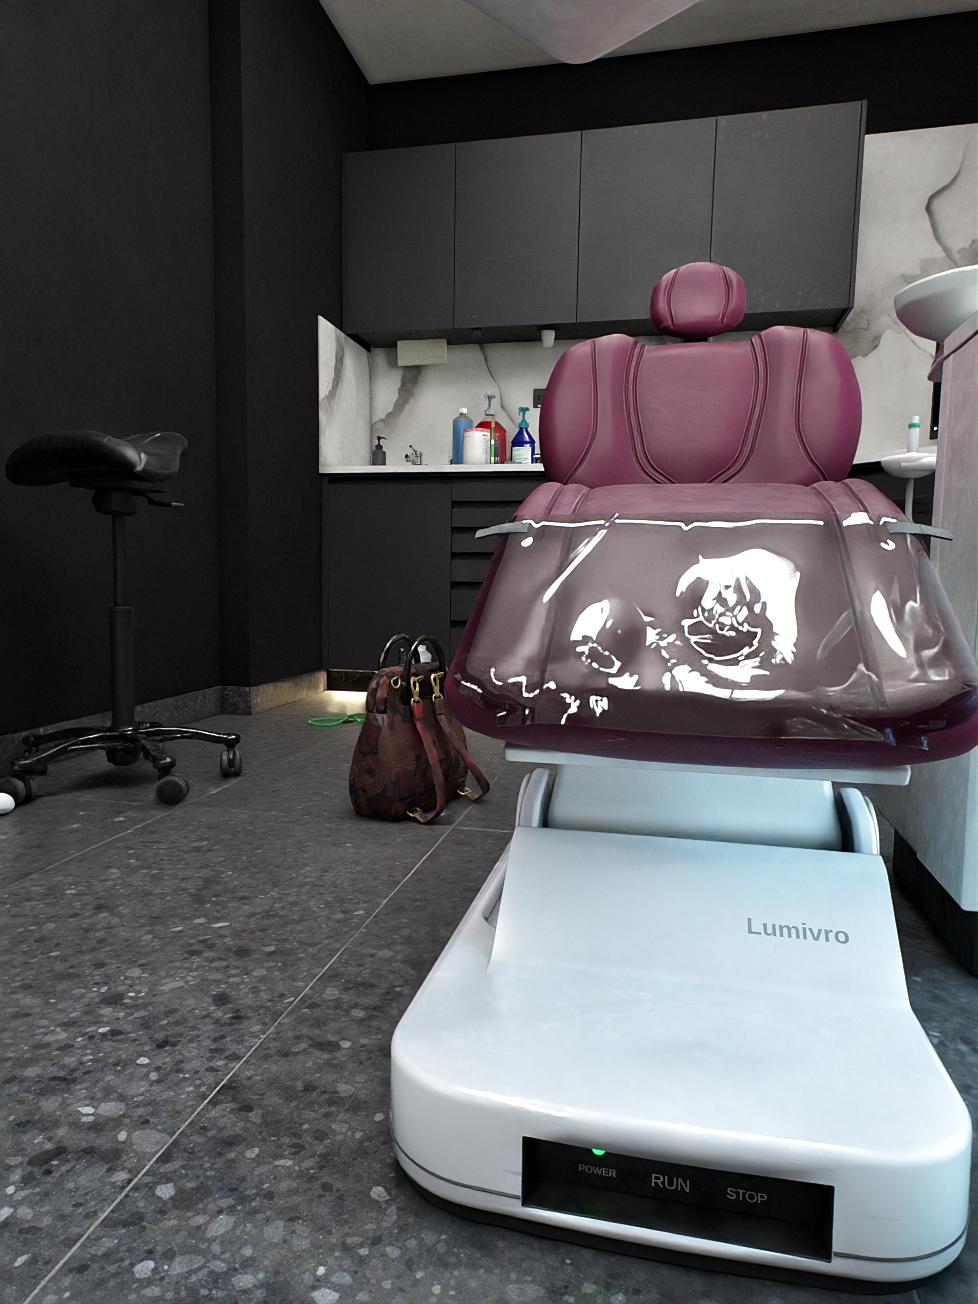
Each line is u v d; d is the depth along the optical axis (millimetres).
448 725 1890
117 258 2489
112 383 2481
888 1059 729
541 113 3908
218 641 3097
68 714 2345
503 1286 622
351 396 3931
